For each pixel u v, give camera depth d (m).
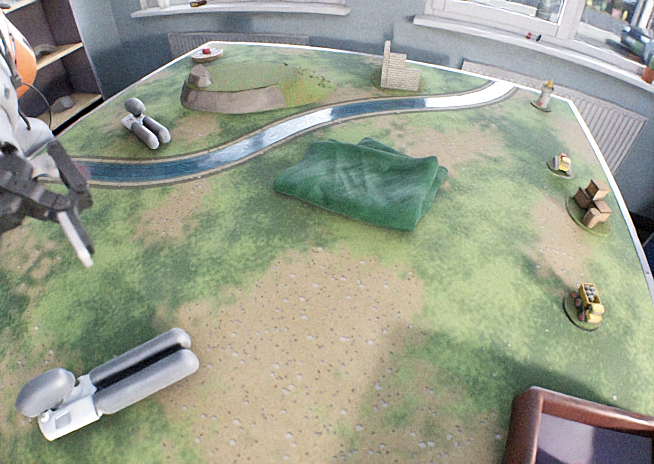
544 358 0.300
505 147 0.577
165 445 0.239
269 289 0.359
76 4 1.566
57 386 0.219
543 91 0.696
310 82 0.678
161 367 0.258
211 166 0.515
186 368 0.266
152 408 0.261
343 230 0.422
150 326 0.320
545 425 0.244
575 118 0.702
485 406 0.270
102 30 1.849
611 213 0.421
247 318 0.333
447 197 0.471
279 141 0.566
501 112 0.682
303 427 0.260
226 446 0.245
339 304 0.348
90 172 0.510
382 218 0.412
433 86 0.759
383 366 0.301
